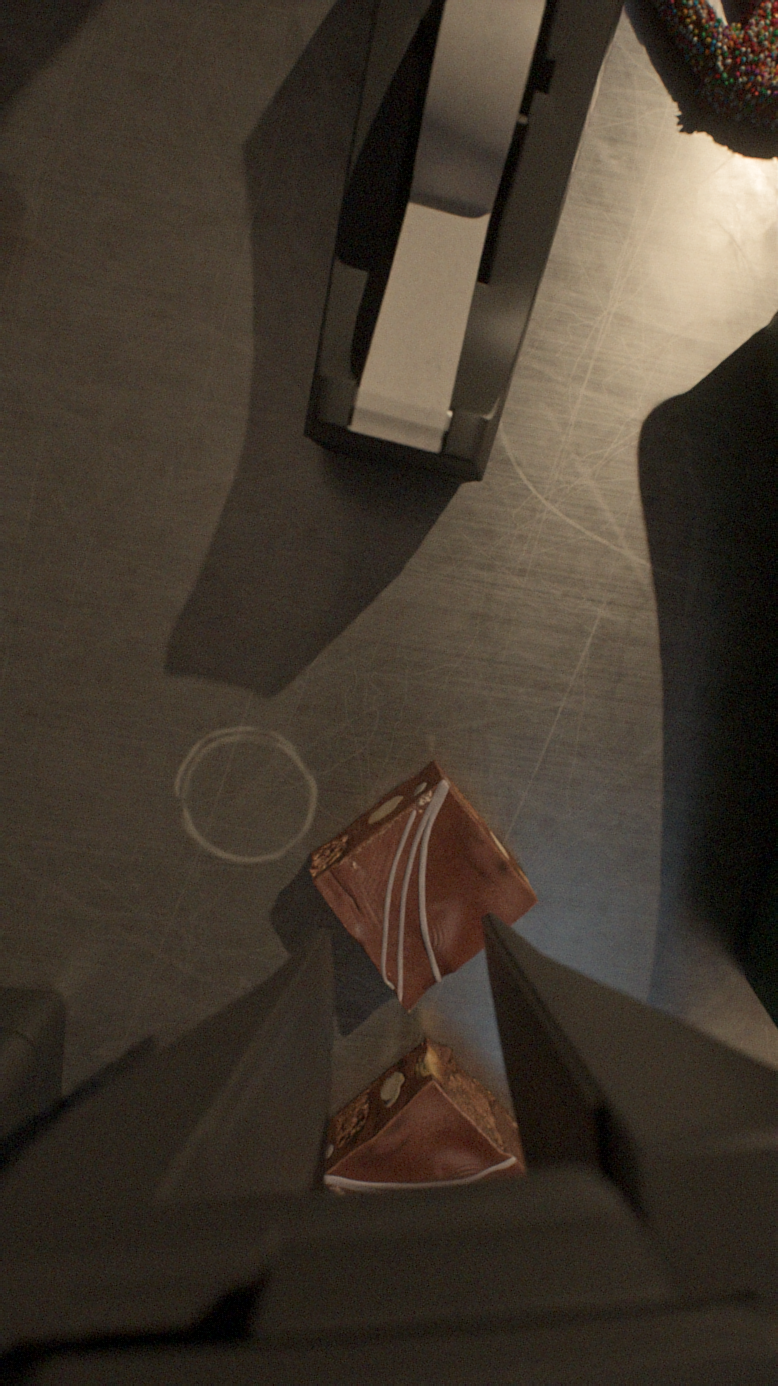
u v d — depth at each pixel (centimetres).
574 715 20.9
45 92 17.7
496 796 21.2
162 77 17.7
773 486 20.1
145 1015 21.8
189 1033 8.7
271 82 17.9
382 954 19.2
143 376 18.8
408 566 20.0
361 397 12.9
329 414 13.0
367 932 19.2
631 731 21.1
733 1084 6.3
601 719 21.0
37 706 20.1
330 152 18.2
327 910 21.5
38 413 18.9
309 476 19.5
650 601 20.5
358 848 18.9
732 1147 5.5
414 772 21.0
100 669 20.0
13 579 19.5
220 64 17.7
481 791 21.1
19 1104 18.6
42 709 20.1
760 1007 22.8
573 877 21.7
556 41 13.9
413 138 15.5
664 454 19.8
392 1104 20.8
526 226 15.2
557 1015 8.1
